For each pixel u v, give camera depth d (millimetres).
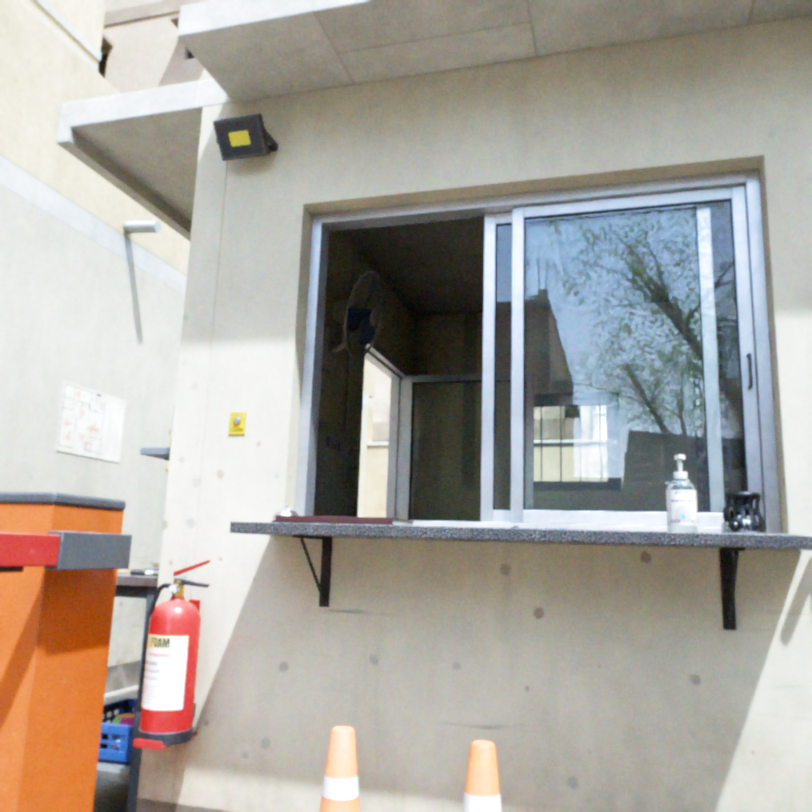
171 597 2184
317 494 3050
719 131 2120
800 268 1987
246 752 2149
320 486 3083
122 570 2685
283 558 2234
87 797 2098
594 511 2103
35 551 1828
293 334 2374
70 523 2057
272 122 2557
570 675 1948
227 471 2343
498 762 1955
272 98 2577
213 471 2357
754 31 2149
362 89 2482
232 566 2275
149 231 4724
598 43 2259
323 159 2471
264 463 2313
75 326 4324
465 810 1740
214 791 2153
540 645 1983
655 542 1702
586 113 2244
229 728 2177
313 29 2240
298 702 2135
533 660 1981
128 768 2354
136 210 4900
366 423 9274
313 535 1939
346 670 2115
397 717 2050
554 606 1993
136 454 4844
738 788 1794
